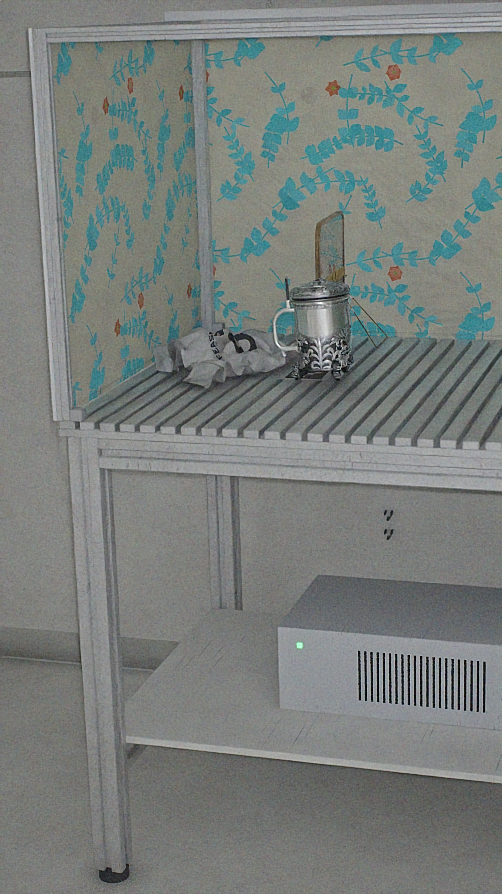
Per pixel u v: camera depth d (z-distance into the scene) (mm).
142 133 2656
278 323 2968
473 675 2527
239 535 3085
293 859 2639
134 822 2774
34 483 3370
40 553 3410
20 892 2564
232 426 2323
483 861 2615
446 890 2533
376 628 2585
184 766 2974
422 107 2789
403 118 2804
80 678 3380
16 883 2591
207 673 2791
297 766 2961
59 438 3326
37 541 3405
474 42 2735
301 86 2841
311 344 2541
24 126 3169
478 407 2390
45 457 3347
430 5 2592
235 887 2560
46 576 3420
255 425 2325
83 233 2443
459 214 2819
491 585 3139
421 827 2729
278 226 2920
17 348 3300
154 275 2742
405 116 2802
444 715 2560
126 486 3311
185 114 2849
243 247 2949
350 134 2838
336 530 3202
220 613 3065
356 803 2817
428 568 3167
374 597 2720
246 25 2149
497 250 2816
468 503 3109
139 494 3307
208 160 2920
